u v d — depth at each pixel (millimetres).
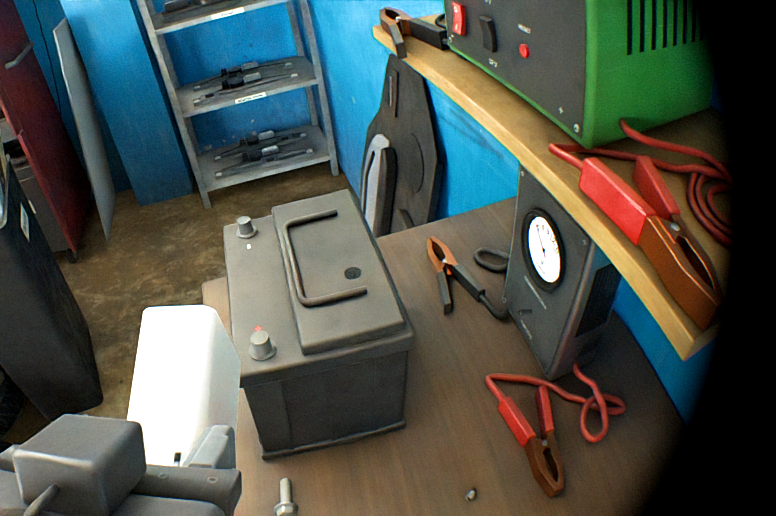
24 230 1577
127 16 2261
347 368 457
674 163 230
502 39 345
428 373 560
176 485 156
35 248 1656
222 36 2518
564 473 366
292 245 563
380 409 496
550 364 457
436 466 455
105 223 2593
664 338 369
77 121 2274
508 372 507
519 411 438
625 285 461
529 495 370
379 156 1455
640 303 426
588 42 229
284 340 477
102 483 135
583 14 223
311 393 479
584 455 367
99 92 2463
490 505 386
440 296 643
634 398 377
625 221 210
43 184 2248
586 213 246
